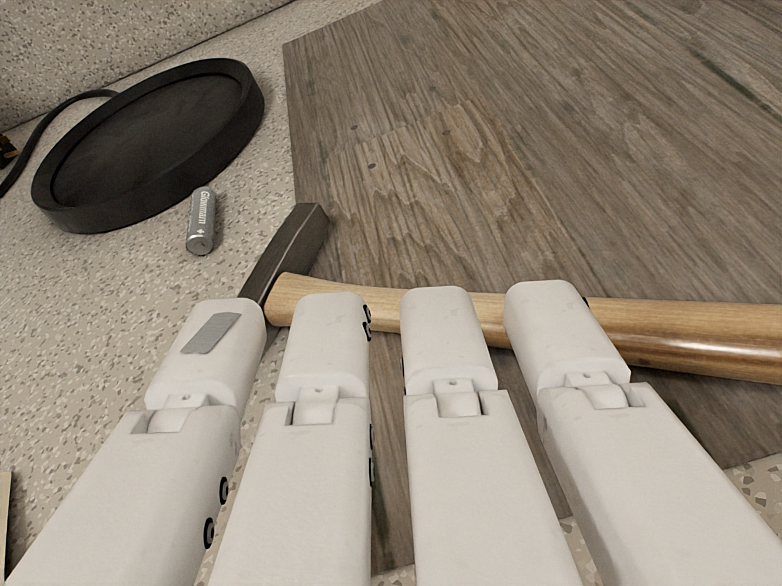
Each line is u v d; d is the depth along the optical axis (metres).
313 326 0.102
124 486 0.068
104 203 0.378
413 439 0.075
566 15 0.373
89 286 0.361
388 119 0.365
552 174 0.280
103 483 0.069
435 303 0.107
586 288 0.231
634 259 0.232
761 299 0.203
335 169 0.349
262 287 0.268
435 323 0.101
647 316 0.191
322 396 0.088
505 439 0.072
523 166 0.292
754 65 0.282
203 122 0.421
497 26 0.395
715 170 0.247
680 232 0.233
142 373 0.291
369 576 0.064
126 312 0.330
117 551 0.059
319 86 0.428
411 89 0.379
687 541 0.056
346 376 0.090
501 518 0.060
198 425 0.079
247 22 0.580
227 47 0.553
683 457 0.067
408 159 0.330
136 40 0.574
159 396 0.091
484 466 0.067
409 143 0.340
